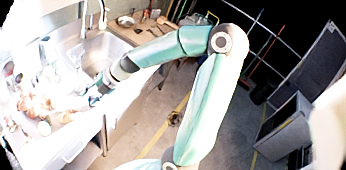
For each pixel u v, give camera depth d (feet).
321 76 6.172
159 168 1.451
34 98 1.759
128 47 3.609
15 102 1.713
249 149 6.407
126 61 1.526
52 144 1.702
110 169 4.231
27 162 1.322
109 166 4.281
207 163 5.437
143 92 3.931
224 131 6.637
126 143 4.988
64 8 2.507
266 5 25.694
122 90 2.752
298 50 26.588
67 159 2.102
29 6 1.650
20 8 1.478
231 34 0.981
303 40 24.924
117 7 4.039
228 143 6.295
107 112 2.751
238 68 1.069
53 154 1.622
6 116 1.405
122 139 5.026
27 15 1.722
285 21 25.256
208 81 1.089
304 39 24.687
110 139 3.730
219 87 1.075
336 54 5.093
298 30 24.576
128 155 4.747
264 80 7.842
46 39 2.415
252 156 6.203
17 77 1.670
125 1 4.148
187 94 7.301
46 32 2.431
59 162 1.881
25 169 1.238
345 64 4.890
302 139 4.828
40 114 1.755
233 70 1.050
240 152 6.170
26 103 1.642
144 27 4.398
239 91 8.767
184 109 6.711
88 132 2.393
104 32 3.596
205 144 1.203
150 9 5.328
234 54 1.008
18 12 1.482
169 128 5.914
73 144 2.090
